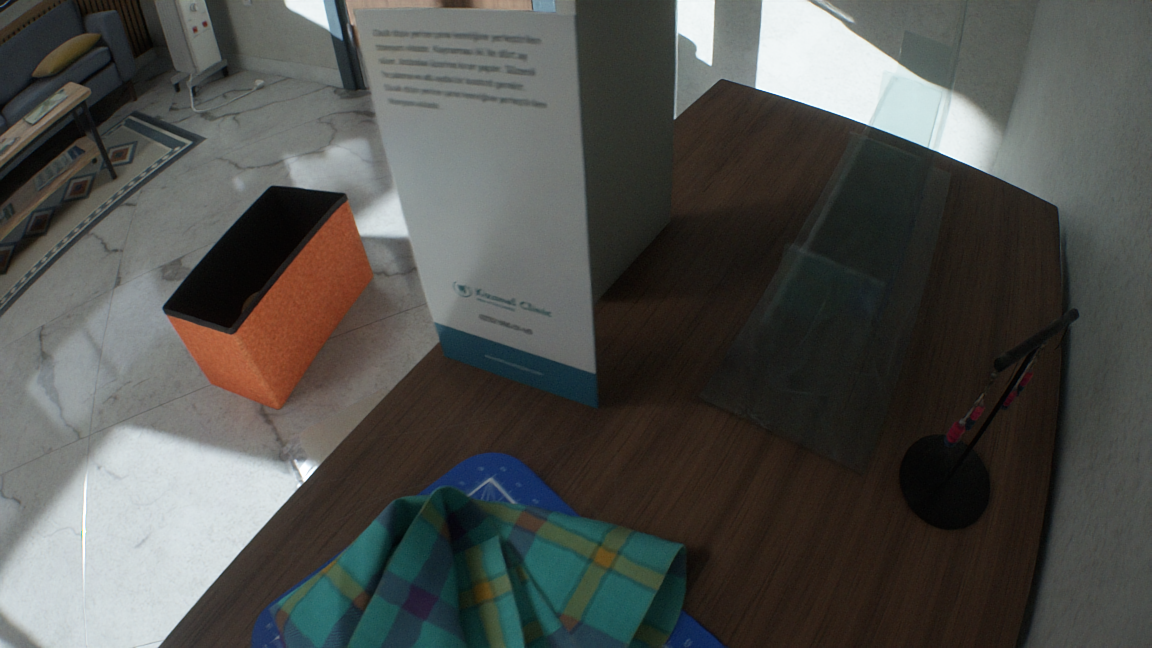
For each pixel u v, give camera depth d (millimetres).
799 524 289
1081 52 485
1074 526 248
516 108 226
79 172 2227
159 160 2129
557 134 227
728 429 329
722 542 286
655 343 372
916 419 323
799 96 1358
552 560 267
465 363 369
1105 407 264
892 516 285
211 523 1064
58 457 1160
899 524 282
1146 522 171
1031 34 898
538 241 271
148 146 2251
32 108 2104
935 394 333
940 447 304
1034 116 749
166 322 1464
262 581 276
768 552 280
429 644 230
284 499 1106
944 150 1211
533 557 269
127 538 1027
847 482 302
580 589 257
